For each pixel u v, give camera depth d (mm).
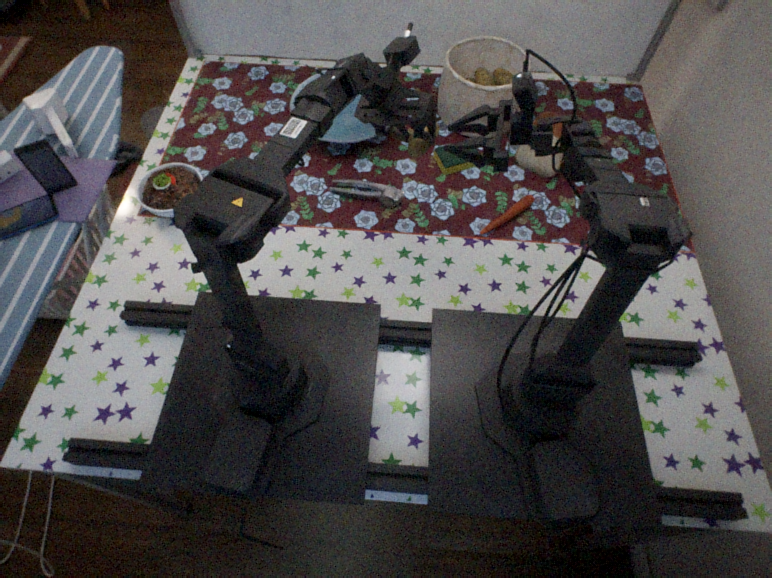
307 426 850
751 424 1095
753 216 1128
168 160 1248
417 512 1617
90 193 1142
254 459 769
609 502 790
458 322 959
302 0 1329
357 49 1432
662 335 999
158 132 1303
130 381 939
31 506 1618
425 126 792
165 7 3181
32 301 992
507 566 962
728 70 1247
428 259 1094
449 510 782
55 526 1588
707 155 1311
